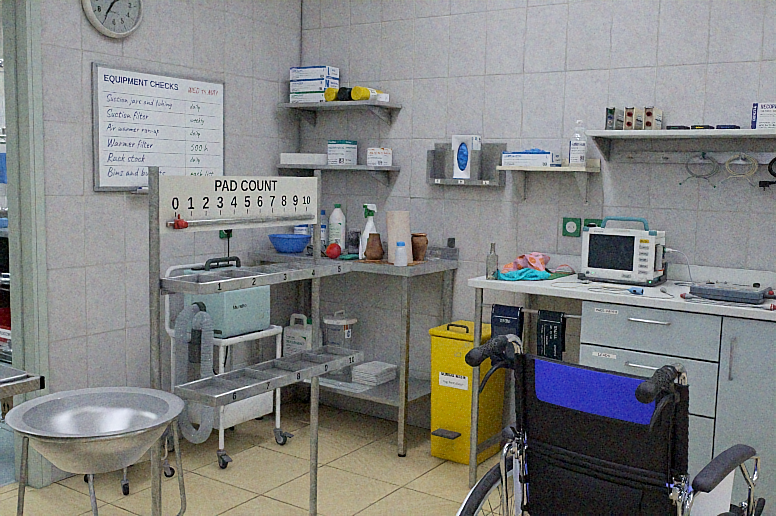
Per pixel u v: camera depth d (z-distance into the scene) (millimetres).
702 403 2804
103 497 3199
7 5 3120
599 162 3522
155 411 1818
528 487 2062
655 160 3385
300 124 4466
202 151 3853
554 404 1930
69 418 1800
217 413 3560
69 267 3318
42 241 3191
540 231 3715
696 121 3294
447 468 3600
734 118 3213
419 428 4153
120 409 1848
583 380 1858
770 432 2688
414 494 3301
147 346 3690
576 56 3555
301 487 3346
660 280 3216
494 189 3830
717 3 3215
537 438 1992
